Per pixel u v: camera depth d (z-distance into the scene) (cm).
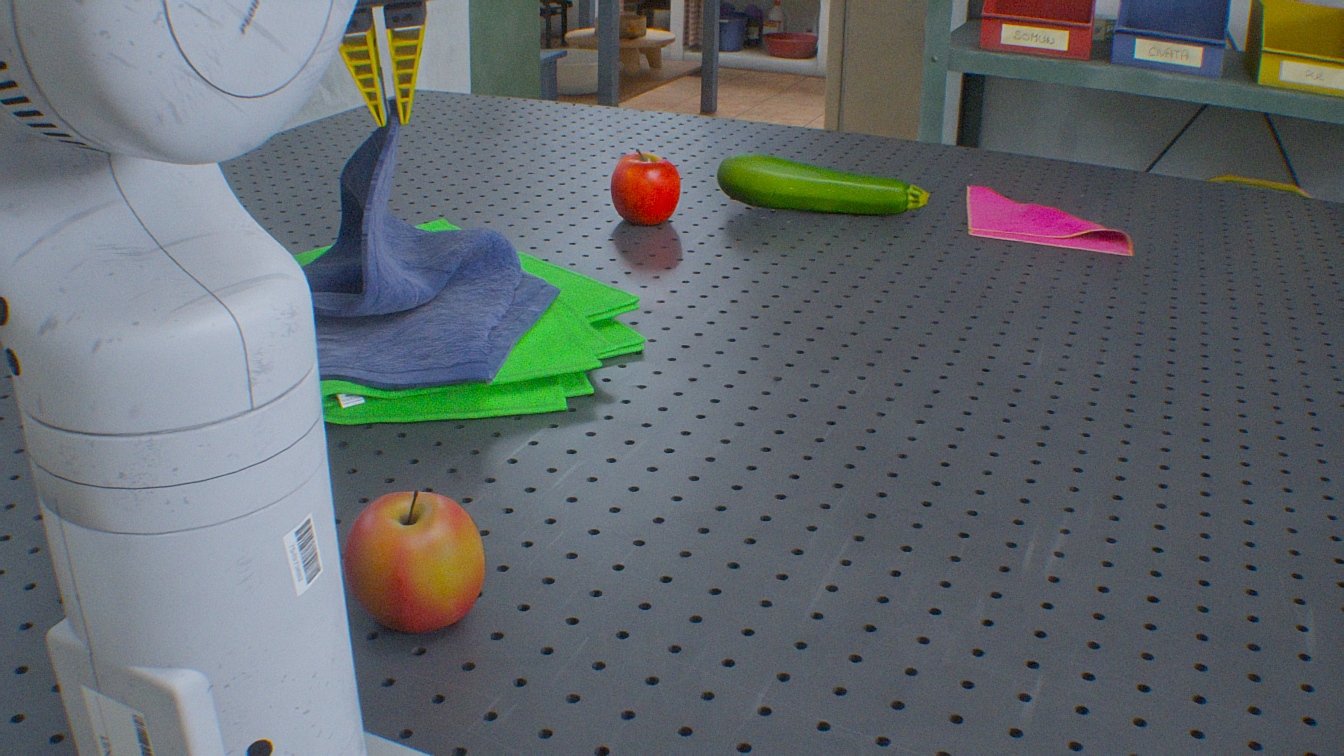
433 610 51.8
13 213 31.1
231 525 33.0
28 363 30.7
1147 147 190.7
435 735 47.5
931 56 159.8
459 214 114.2
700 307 92.4
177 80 26.5
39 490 33.3
